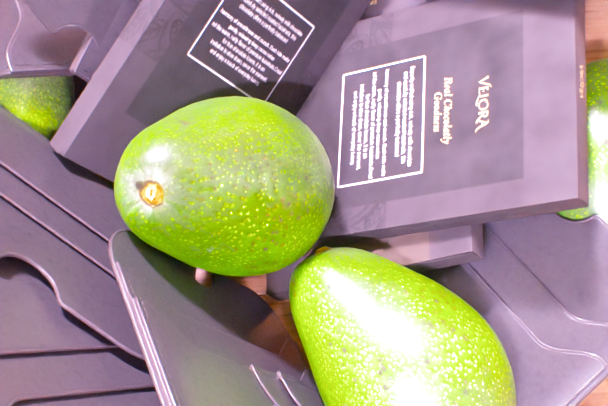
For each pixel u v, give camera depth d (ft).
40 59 1.317
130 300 1.143
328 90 1.463
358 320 1.262
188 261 1.263
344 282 1.282
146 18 1.282
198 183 1.185
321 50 1.456
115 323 1.159
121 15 1.341
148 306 1.148
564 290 1.373
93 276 1.196
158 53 1.302
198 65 1.345
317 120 1.457
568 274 1.373
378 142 1.400
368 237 1.389
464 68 1.369
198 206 1.190
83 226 1.244
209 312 1.283
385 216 1.363
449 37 1.394
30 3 1.274
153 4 1.283
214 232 1.214
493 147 1.317
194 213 1.192
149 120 1.335
